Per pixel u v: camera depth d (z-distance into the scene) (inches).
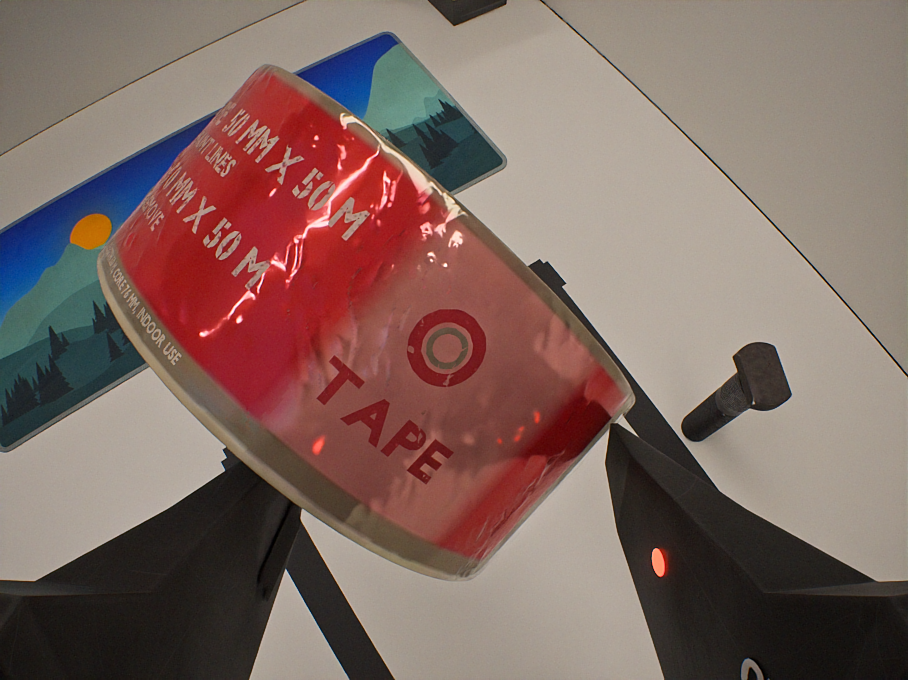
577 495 16.85
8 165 21.83
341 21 24.28
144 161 21.56
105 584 2.77
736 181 20.75
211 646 3.32
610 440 4.84
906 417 17.49
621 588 15.86
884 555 15.91
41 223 20.62
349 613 15.71
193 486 17.04
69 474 17.16
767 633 2.68
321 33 24.02
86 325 19.00
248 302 3.57
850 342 18.49
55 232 20.44
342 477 3.65
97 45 21.11
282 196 3.64
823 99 15.80
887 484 16.71
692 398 17.88
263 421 3.54
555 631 15.47
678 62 20.02
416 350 3.60
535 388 3.91
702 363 18.30
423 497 3.87
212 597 3.33
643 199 20.62
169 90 23.01
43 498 16.88
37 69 20.35
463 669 15.15
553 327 3.79
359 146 3.59
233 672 3.59
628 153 21.40
